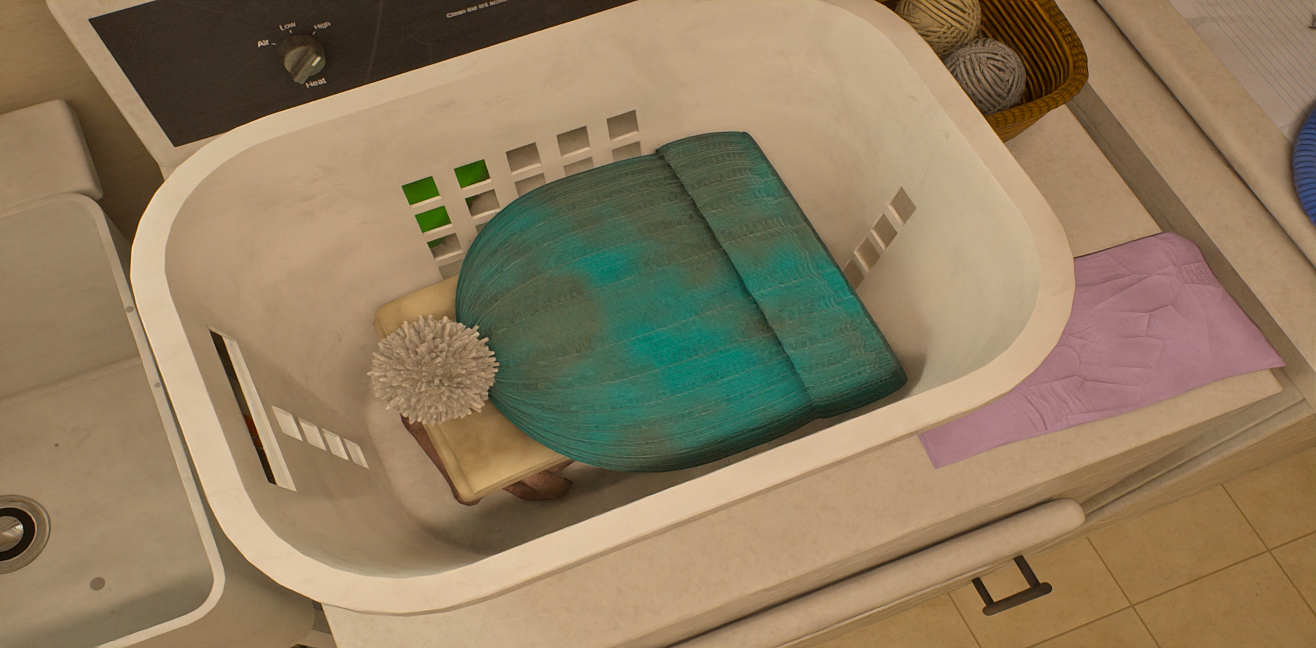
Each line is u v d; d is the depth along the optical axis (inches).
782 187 29.43
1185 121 36.58
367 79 35.88
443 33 35.53
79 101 41.38
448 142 27.56
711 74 29.06
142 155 45.50
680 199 29.18
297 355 29.03
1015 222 24.71
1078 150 36.14
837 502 31.46
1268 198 34.61
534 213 28.86
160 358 23.14
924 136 26.59
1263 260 34.52
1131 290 34.02
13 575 44.83
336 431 29.36
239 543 21.58
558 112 28.15
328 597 21.17
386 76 36.05
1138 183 37.35
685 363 27.17
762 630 36.70
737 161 29.61
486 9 35.39
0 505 45.94
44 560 45.08
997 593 65.71
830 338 27.41
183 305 24.05
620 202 29.05
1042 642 64.58
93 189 38.43
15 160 38.54
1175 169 35.85
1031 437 32.19
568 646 29.88
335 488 26.94
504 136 28.14
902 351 30.18
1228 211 35.22
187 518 45.77
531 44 26.35
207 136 35.44
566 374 26.89
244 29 32.97
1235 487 68.28
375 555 24.50
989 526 38.33
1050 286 23.79
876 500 31.48
